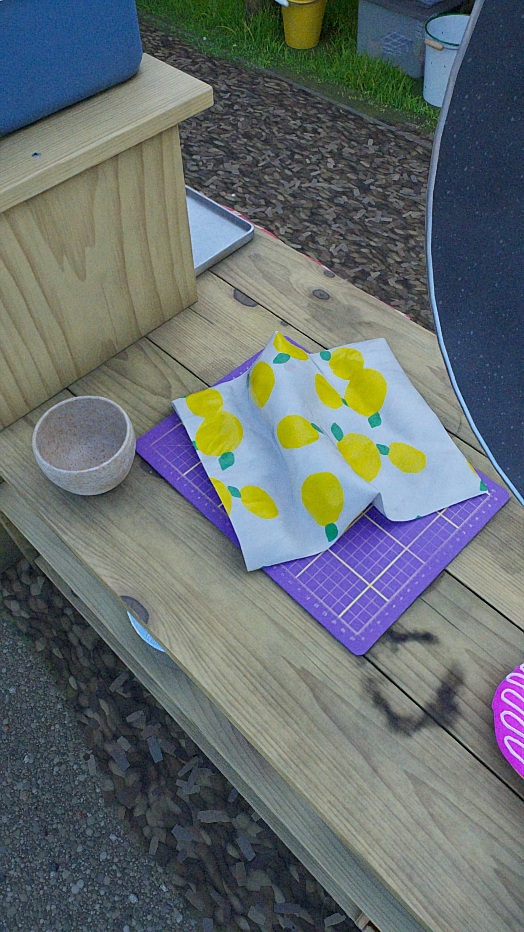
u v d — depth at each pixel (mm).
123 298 662
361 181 2336
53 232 554
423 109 2580
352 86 2722
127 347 714
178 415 651
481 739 480
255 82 2760
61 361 652
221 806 1202
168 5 3204
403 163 2398
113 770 1239
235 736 934
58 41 503
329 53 2903
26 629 1400
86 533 583
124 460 561
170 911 1112
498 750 476
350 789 462
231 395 654
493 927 416
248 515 558
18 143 520
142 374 691
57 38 502
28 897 1126
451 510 586
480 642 522
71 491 571
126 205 594
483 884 429
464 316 207
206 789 1219
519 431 218
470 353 211
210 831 1179
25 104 514
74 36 510
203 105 574
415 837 445
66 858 1154
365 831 447
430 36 2434
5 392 622
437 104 2617
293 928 1095
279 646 522
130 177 578
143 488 609
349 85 2736
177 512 594
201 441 611
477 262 201
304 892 1125
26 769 1242
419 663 513
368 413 647
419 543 568
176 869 1147
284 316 739
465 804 456
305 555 558
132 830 1182
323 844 856
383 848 442
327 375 675
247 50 2929
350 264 2076
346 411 640
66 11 494
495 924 417
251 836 1174
